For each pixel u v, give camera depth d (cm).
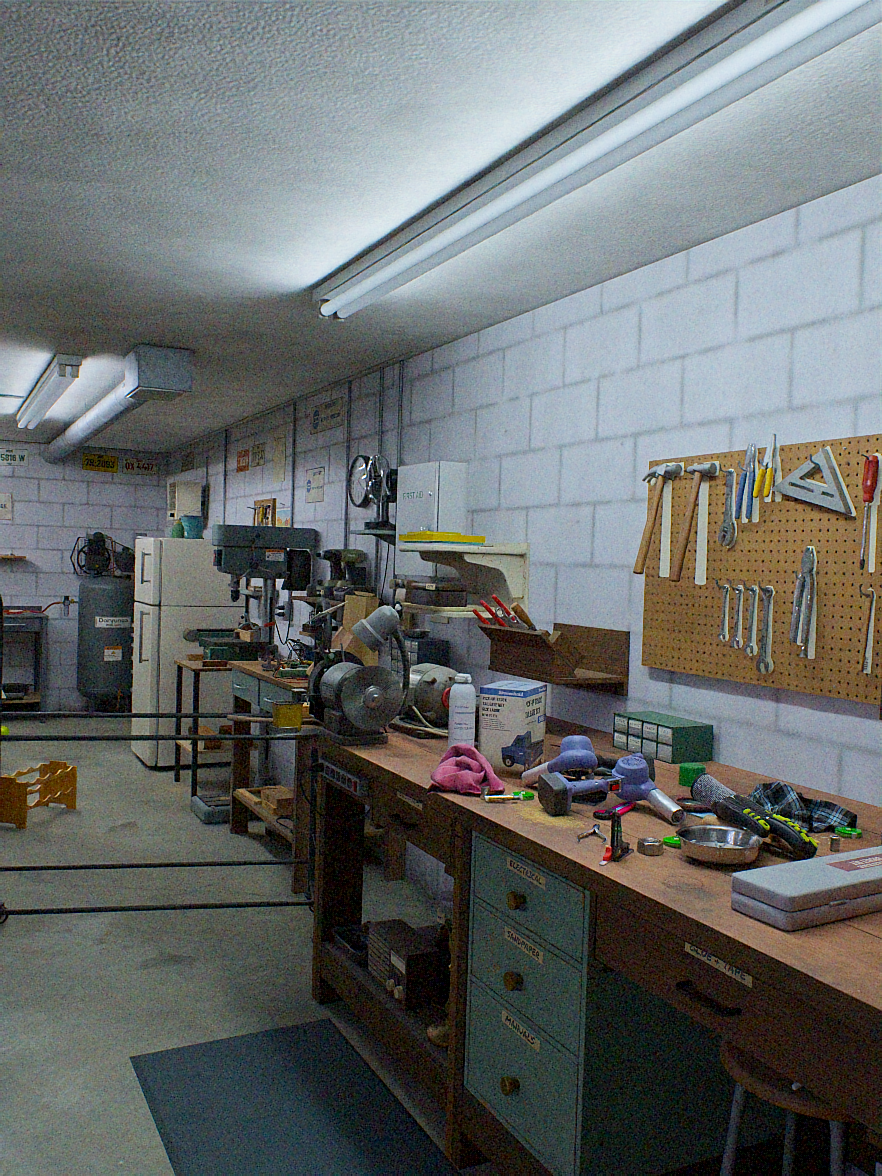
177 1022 300.3
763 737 255.9
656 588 290.6
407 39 174.8
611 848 175.2
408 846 442.9
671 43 173.3
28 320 398.6
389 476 434.8
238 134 216.4
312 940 348.5
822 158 219.2
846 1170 230.9
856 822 208.3
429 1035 251.5
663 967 168.5
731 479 263.0
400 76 188.2
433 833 245.6
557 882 197.5
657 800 205.8
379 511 475.0
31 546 857.7
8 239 295.0
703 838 184.8
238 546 533.5
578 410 331.4
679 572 268.5
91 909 334.2
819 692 236.9
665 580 287.1
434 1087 243.5
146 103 202.9
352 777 285.0
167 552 641.3
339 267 312.7
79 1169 227.4
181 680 615.4
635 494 303.9
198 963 344.1
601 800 219.3
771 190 238.5
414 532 369.9
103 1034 291.3
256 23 171.1
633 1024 194.0
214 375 507.4
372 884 433.9
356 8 165.5
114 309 376.0
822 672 236.2
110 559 870.6
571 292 332.7
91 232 286.1
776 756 251.9
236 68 187.1
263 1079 267.4
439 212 255.9
